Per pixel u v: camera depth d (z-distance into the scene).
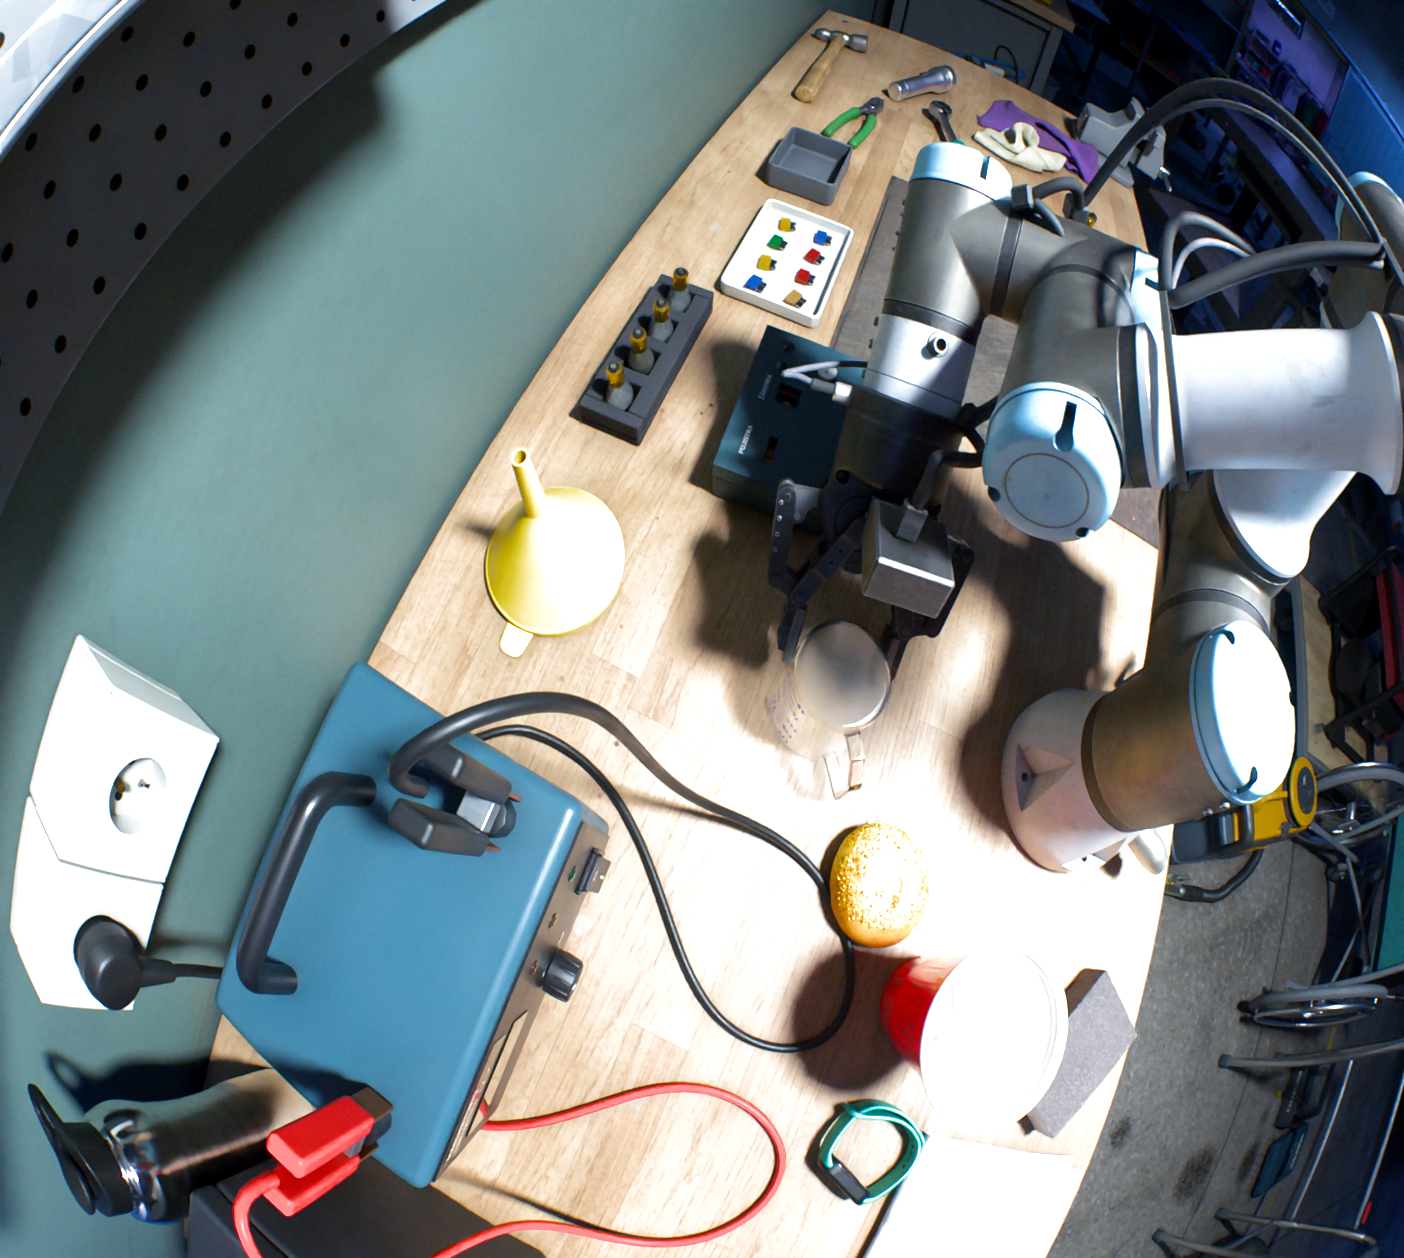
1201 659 0.239
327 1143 0.141
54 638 0.156
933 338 0.294
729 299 0.572
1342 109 1.853
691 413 0.515
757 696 0.425
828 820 0.394
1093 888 0.374
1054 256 0.248
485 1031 0.221
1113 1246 0.764
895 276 0.304
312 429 0.300
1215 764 0.219
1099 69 3.382
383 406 0.355
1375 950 0.575
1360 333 0.101
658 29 0.466
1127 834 0.315
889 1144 0.309
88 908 0.150
